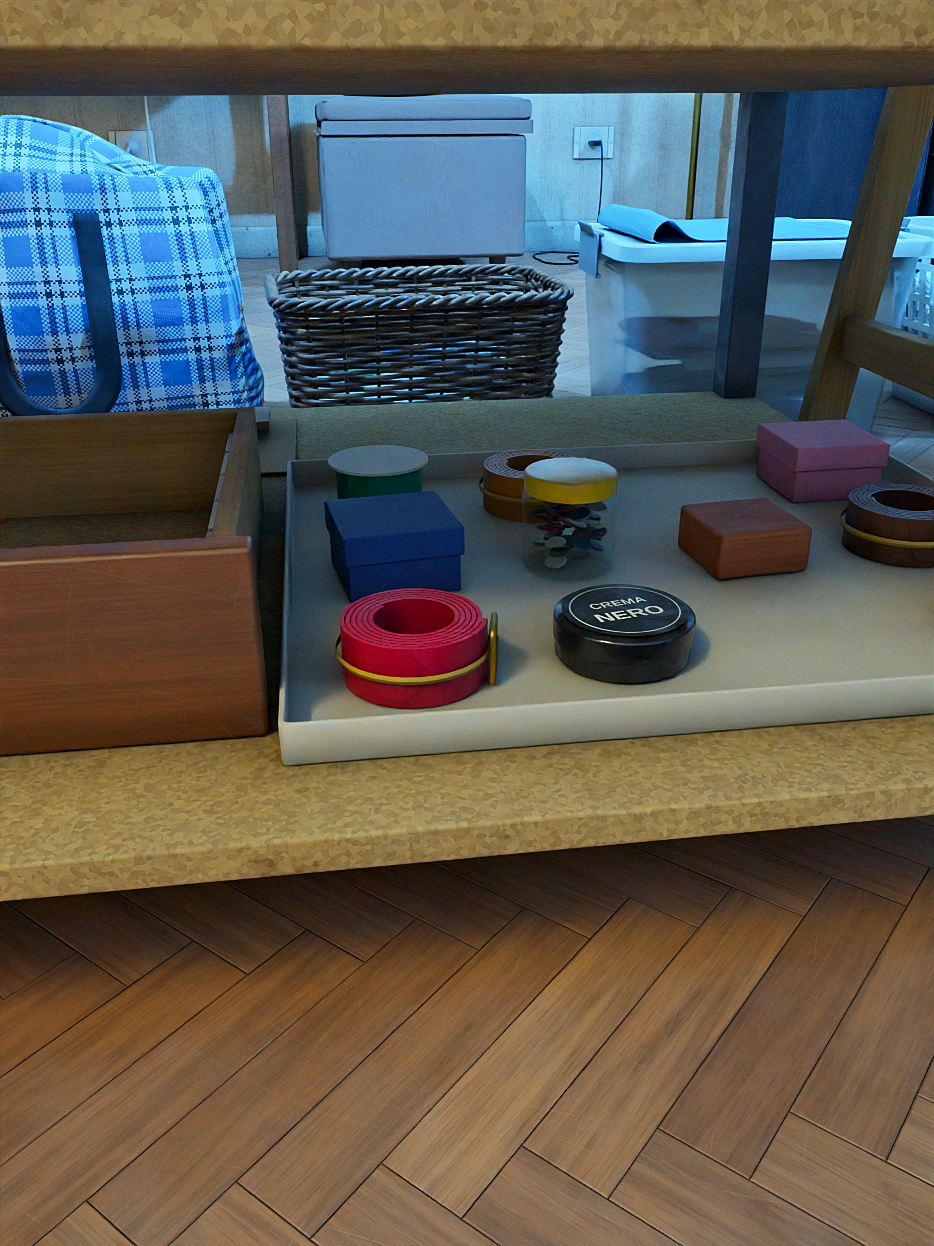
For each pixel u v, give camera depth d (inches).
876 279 39.89
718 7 12.91
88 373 47.35
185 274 47.31
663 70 18.84
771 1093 17.93
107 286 46.22
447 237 99.02
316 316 47.97
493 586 26.04
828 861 23.48
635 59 15.01
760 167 39.93
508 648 23.01
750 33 13.08
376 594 22.41
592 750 19.51
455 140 95.68
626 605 22.37
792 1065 18.45
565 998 19.89
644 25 12.88
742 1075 18.27
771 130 39.43
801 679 21.66
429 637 20.55
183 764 19.18
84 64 15.34
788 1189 16.33
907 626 23.87
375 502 26.53
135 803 18.09
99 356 46.93
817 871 23.20
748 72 20.03
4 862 16.68
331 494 32.46
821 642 23.17
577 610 22.16
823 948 21.04
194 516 30.15
